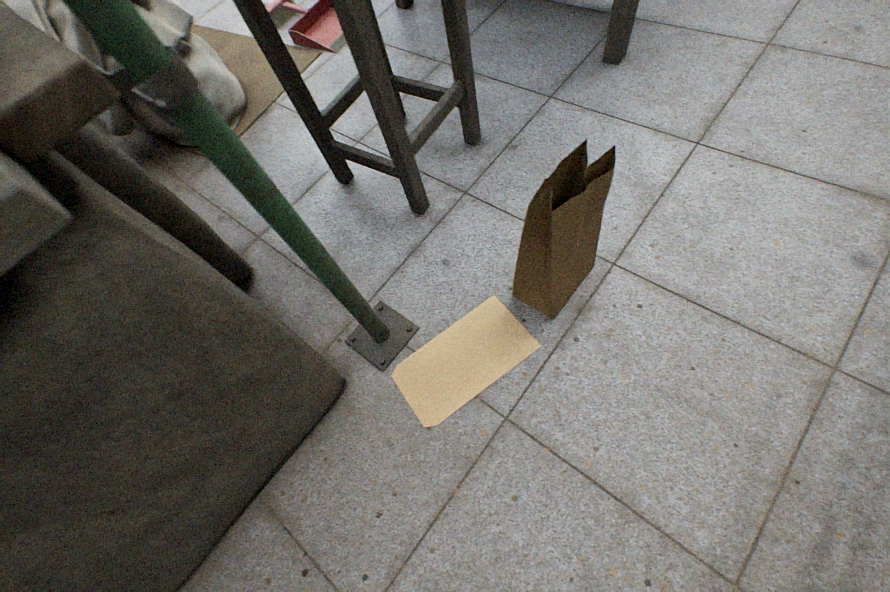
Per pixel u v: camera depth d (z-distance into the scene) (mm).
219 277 553
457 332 815
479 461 698
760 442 637
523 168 983
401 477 709
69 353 352
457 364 784
